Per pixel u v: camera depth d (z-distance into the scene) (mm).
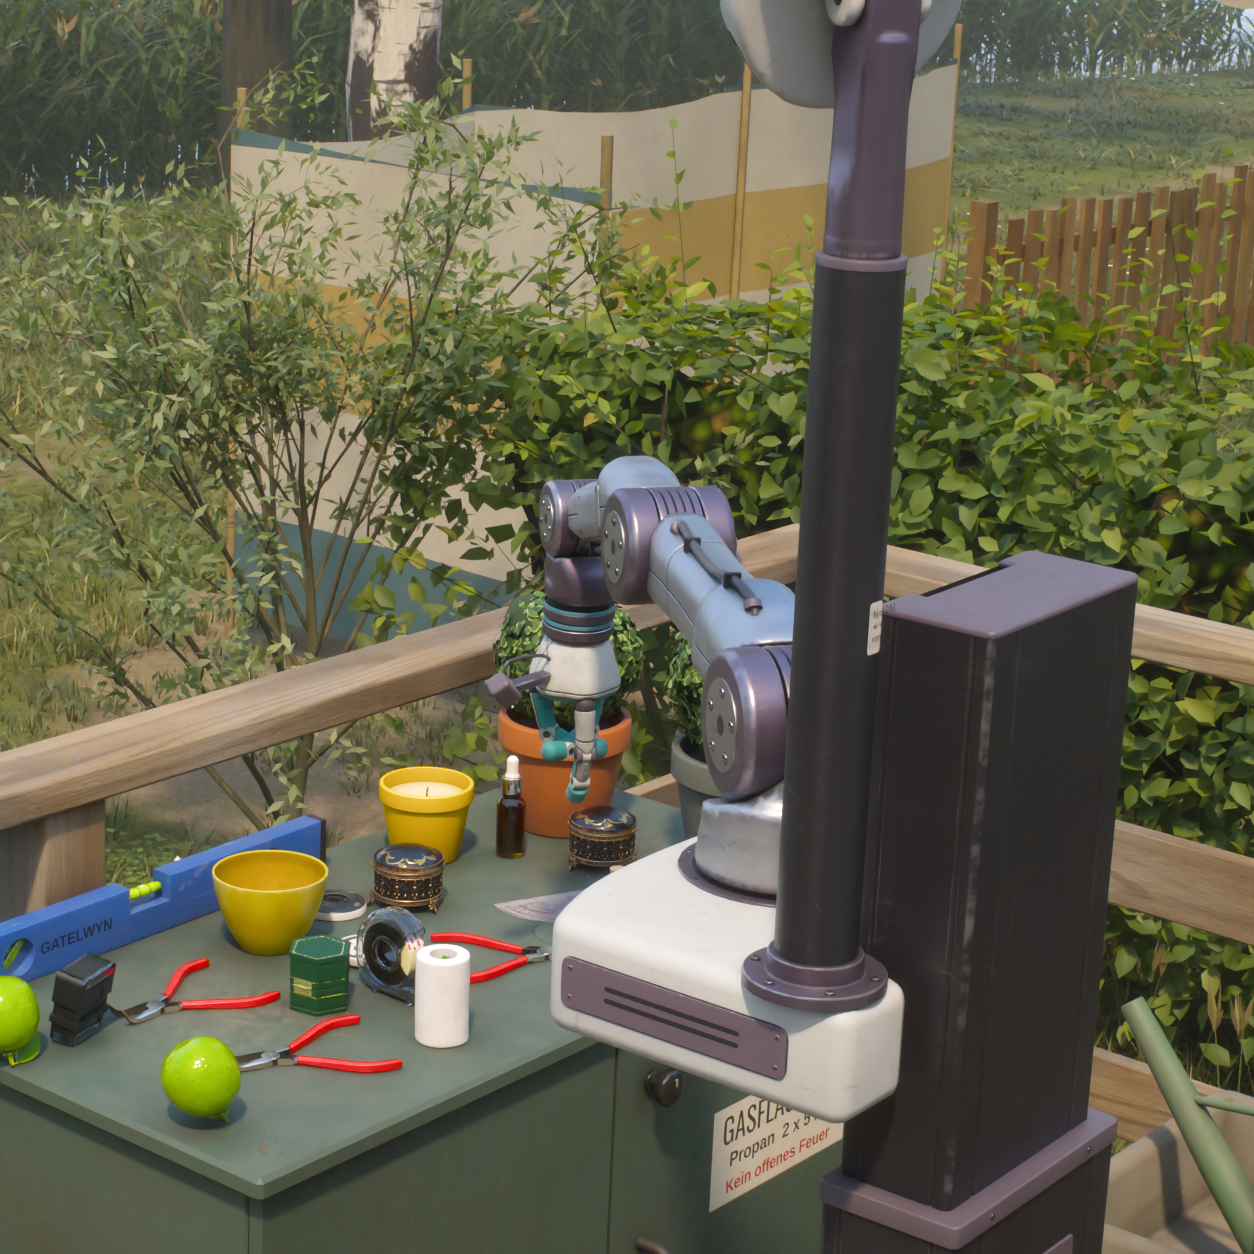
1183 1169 3170
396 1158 2378
